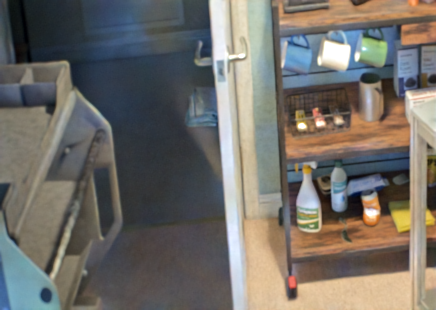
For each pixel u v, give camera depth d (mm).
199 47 3127
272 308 3848
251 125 4113
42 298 2460
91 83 5246
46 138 2717
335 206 4025
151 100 5082
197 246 4157
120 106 5050
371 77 3846
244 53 3077
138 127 4889
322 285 3940
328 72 4028
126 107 5040
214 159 4647
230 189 3174
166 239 4200
